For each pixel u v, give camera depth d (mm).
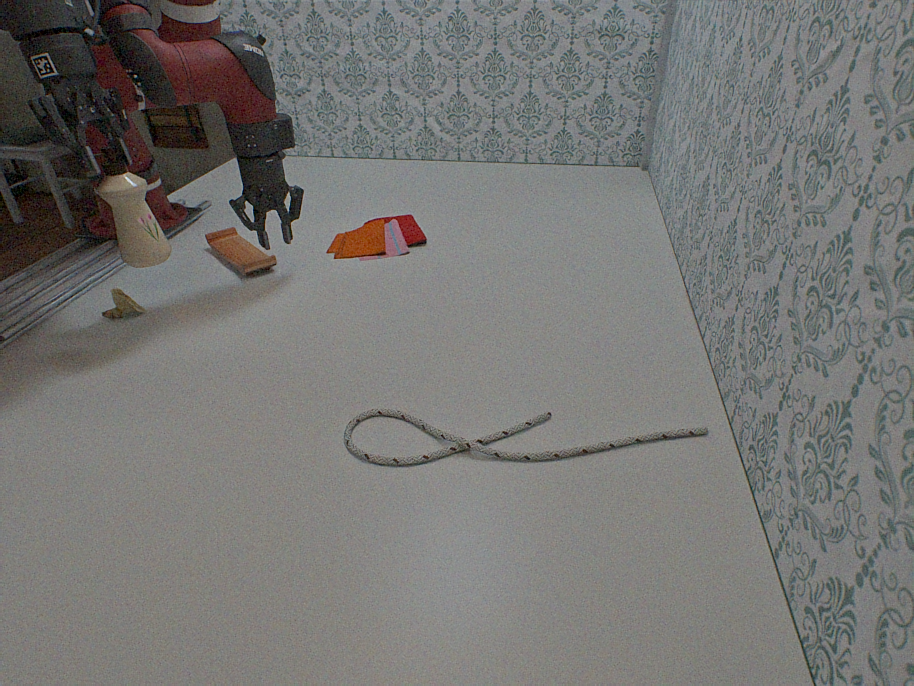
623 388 814
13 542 616
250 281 1122
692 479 668
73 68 739
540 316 985
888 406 410
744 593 547
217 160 3512
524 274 1119
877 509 412
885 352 419
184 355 910
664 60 1504
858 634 421
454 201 1475
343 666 498
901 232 413
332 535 614
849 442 456
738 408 719
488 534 610
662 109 1496
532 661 498
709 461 692
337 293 1072
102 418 785
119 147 831
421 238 1233
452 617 533
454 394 811
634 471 681
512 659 500
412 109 1714
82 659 509
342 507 646
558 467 689
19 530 629
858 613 423
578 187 1544
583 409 777
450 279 1109
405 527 621
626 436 731
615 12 1482
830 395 493
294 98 1762
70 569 586
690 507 634
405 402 799
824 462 493
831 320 503
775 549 575
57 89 739
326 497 658
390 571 576
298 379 849
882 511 406
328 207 1460
